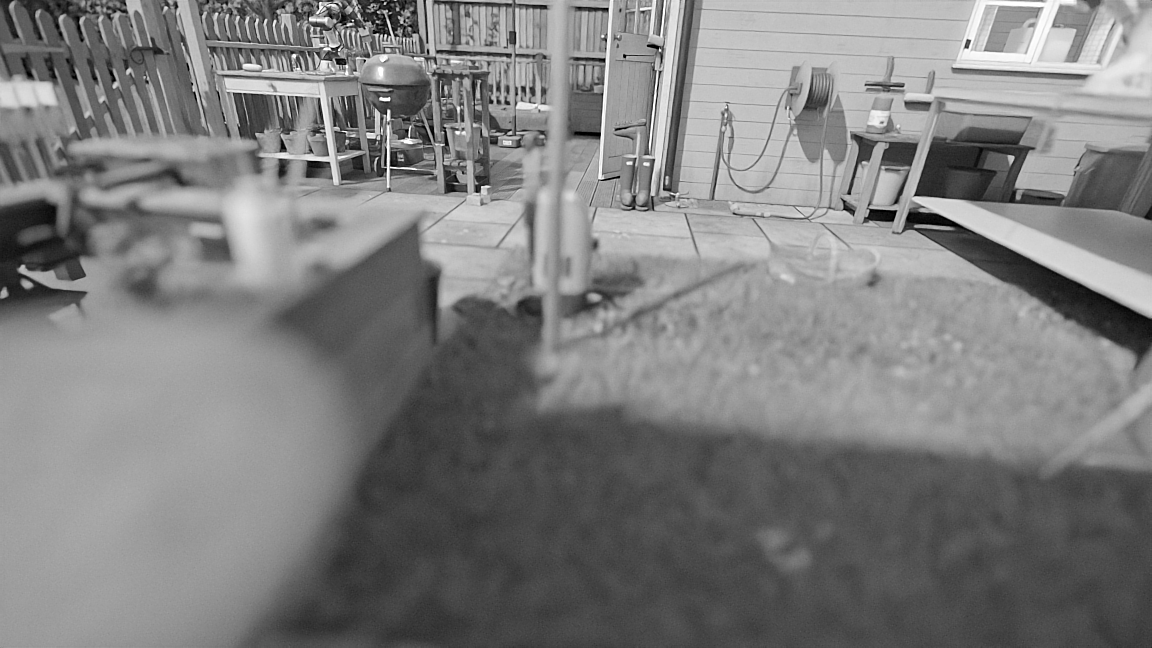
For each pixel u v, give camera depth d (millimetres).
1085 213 3058
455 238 2839
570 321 1987
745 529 1119
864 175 3543
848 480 1271
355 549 1028
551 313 1607
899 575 1025
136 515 306
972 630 933
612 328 1878
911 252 3003
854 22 3410
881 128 3494
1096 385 1679
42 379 378
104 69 3133
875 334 1933
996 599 993
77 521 300
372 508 1114
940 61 3453
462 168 3719
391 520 1058
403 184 3983
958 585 1016
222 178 1580
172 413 366
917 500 1221
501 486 1158
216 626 198
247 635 856
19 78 2138
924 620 949
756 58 3557
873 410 1531
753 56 3554
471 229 3004
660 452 1319
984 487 1271
